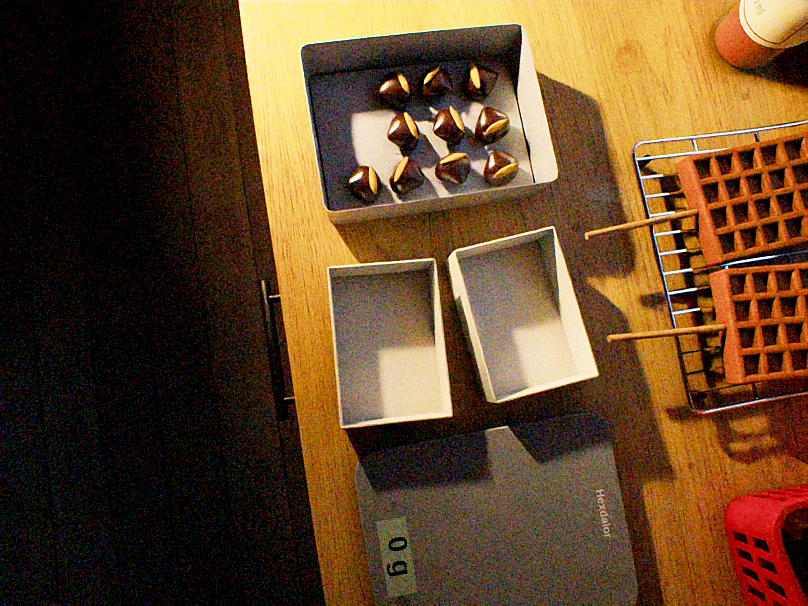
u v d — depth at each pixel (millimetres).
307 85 453
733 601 444
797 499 384
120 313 1304
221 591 1240
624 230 443
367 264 416
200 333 1314
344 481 432
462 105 478
